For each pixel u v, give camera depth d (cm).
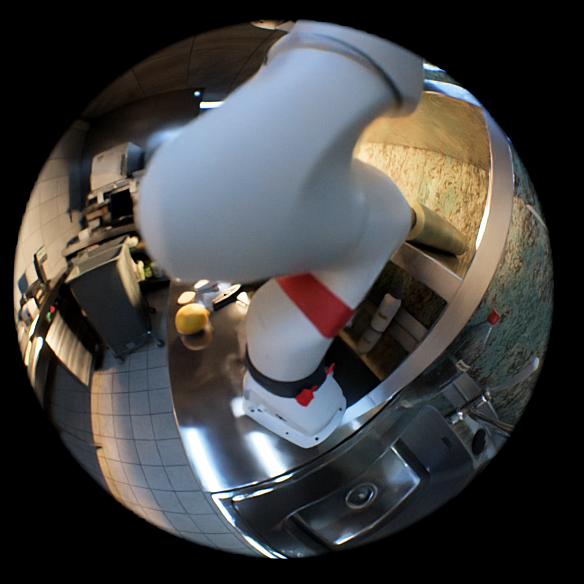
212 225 6.0
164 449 52.5
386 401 28.7
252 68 60.8
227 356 36.3
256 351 18.4
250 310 18.5
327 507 16.9
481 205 18.0
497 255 7.6
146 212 5.1
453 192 25.1
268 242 7.3
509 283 14.0
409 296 48.0
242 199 5.7
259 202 6.0
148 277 154.2
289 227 7.2
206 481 12.6
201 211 5.5
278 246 7.7
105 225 116.8
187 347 36.0
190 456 16.1
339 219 8.2
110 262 62.3
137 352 105.6
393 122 20.4
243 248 7.1
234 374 32.8
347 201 7.7
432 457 17.7
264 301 17.9
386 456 30.8
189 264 6.9
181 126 115.1
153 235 5.6
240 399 28.4
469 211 22.5
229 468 16.2
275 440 22.3
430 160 27.0
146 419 64.7
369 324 50.2
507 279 14.6
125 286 77.6
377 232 10.5
